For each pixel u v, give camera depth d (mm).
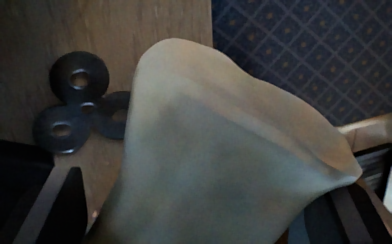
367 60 1578
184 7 415
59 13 384
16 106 419
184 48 119
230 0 1296
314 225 132
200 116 101
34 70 405
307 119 131
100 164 484
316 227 130
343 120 1706
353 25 1477
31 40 390
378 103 1712
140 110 112
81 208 139
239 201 106
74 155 468
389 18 1506
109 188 506
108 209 127
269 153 98
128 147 116
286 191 105
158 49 115
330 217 115
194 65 116
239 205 107
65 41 399
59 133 448
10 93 410
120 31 409
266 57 1442
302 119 130
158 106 109
